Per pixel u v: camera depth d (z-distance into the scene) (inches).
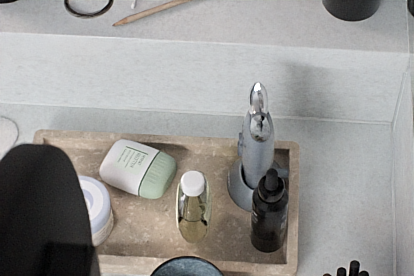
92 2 46.00
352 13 44.63
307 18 45.30
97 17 45.48
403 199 43.92
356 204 46.84
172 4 45.49
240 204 46.08
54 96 49.78
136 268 44.26
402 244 43.36
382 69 45.12
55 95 49.71
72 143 48.28
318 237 45.87
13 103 50.34
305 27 45.00
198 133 49.21
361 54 44.39
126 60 47.03
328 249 45.52
